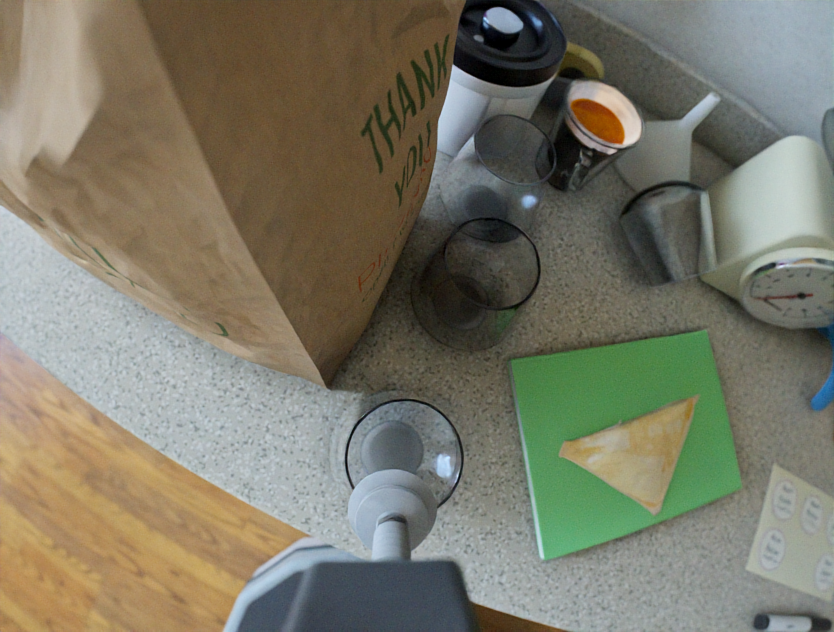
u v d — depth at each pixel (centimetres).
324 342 22.9
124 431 99.9
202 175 8.8
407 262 38.7
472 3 35.8
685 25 44.1
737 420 41.1
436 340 36.8
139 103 6.8
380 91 14.4
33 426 92.2
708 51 45.4
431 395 35.1
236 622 72.2
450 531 31.6
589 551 33.3
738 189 44.2
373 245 19.3
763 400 42.8
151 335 31.2
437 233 40.4
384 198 17.4
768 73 43.7
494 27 33.8
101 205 10.0
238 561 96.3
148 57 6.0
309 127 11.5
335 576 7.1
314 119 11.4
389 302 37.0
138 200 9.9
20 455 88.2
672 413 36.8
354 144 13.8
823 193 34.9
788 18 37.2
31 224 18.0
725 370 42.8
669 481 35.8
